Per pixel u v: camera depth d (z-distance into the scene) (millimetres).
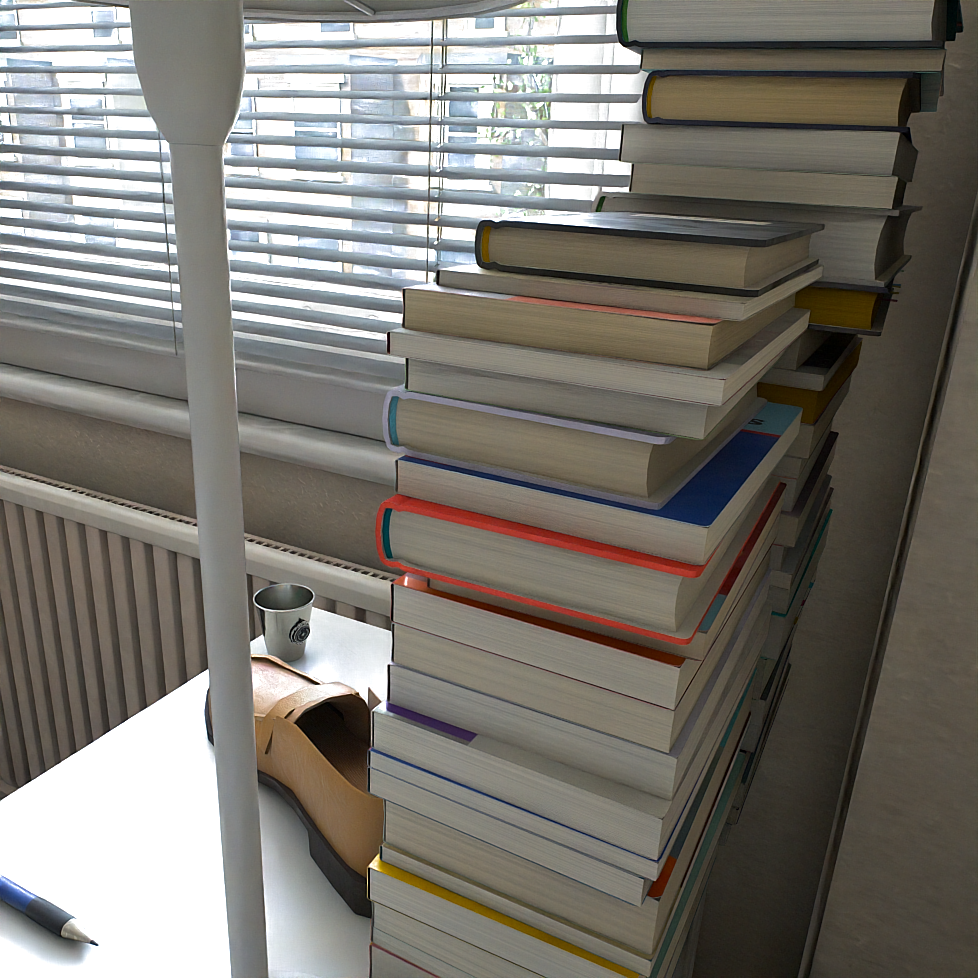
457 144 800
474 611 334
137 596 1071
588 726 326
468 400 315
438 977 396
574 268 308
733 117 432
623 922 340
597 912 344
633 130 455
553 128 741
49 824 536
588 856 329
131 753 603
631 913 336
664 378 272
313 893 496
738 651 410
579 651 317
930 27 386
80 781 574
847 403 735
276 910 483
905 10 388
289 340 1022
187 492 1132
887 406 721
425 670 355
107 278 1127
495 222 313
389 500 327
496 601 334
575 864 333
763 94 424
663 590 290
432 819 363
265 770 569
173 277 996
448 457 325
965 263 521
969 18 622
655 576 290
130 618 1094
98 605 1112
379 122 815
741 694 435
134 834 532
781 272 341
